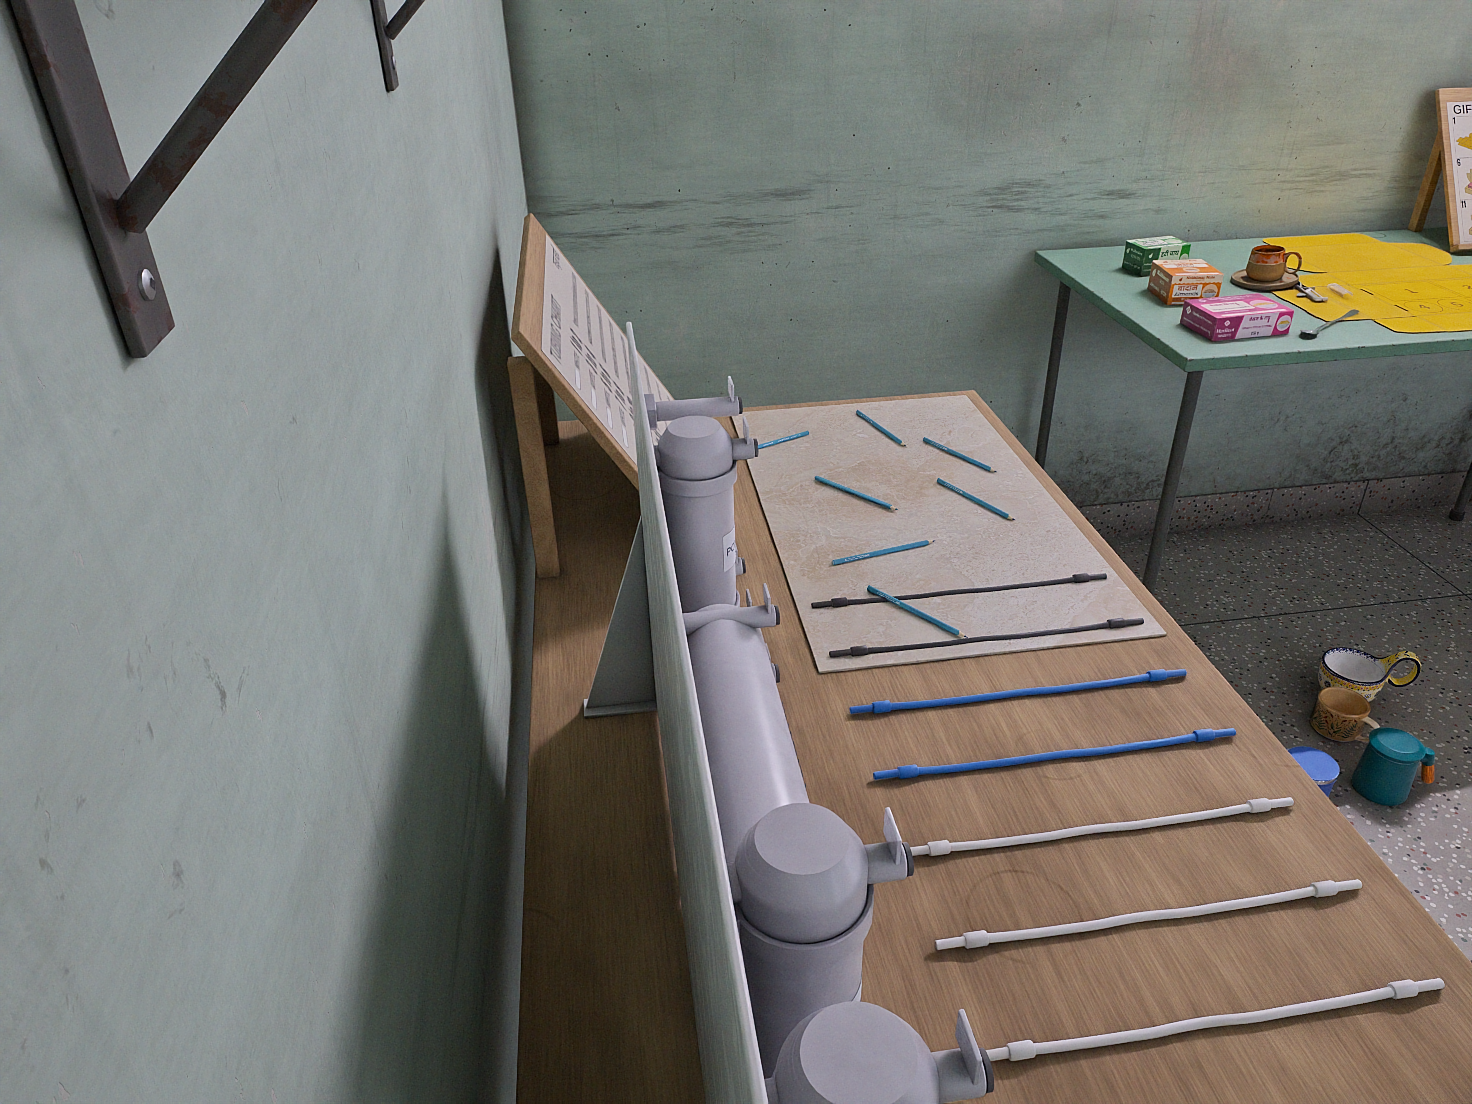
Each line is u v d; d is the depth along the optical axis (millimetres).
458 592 752
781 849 395
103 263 246
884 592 1112
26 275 216
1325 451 2678
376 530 512
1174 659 1012
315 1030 352
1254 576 2537
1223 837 818
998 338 2370
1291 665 2239
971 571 1145
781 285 2227
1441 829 1839
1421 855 1789
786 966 397
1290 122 2218
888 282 2261
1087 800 854
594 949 737
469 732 740
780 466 1366
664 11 1926
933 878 787
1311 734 2053
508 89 1832
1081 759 895
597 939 744
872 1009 337
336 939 385
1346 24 2131
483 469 959
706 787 368
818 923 388
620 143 2030
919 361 2369
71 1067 205
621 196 2082
